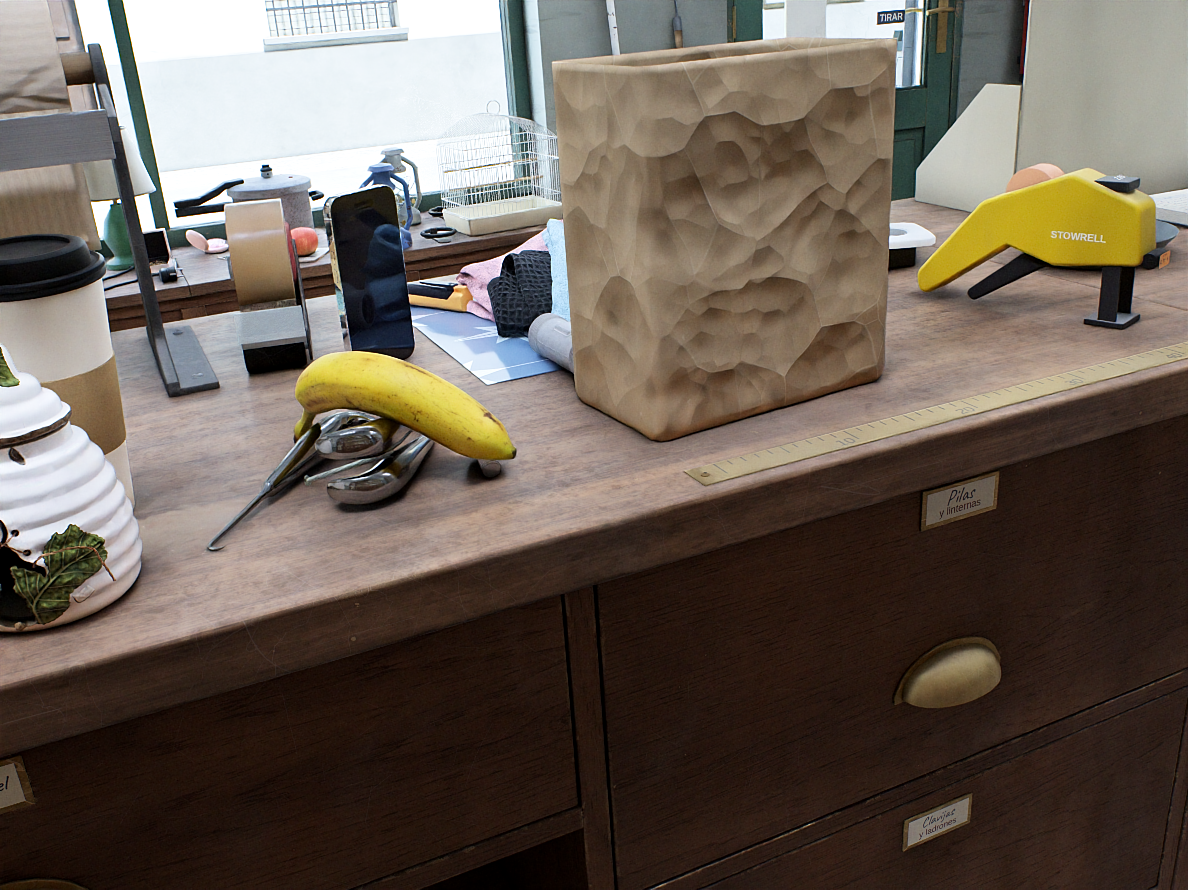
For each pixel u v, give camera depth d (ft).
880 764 2.823
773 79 2.291
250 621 1.866
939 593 2.710
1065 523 2.826
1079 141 4.267
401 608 1.979
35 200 2.759
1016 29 13.928
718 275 2.381
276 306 3.165
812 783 2.737
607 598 2.289
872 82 2.430
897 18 13.263
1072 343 2.888
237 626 1.859
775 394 2.561
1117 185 2.873
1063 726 3.102
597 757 2.415
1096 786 3.267
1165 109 4.404
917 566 2.647
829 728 2.699
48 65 2.670
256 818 2.105
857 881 2.936
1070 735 3.133
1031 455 2.546
